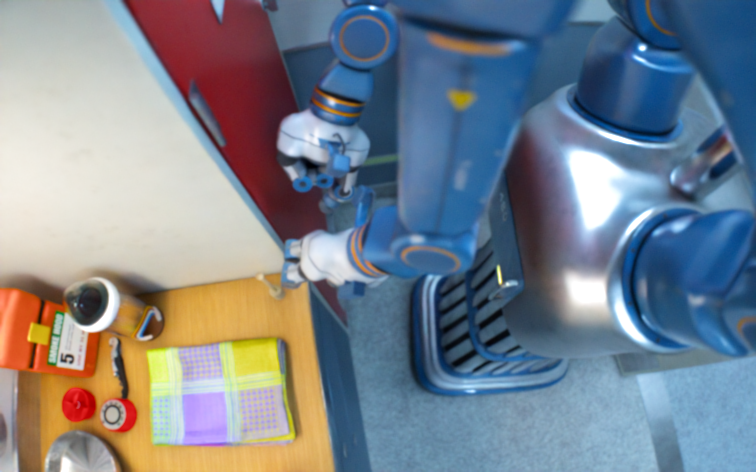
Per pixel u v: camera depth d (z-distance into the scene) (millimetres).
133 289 637
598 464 1233
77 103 251
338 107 411
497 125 184
